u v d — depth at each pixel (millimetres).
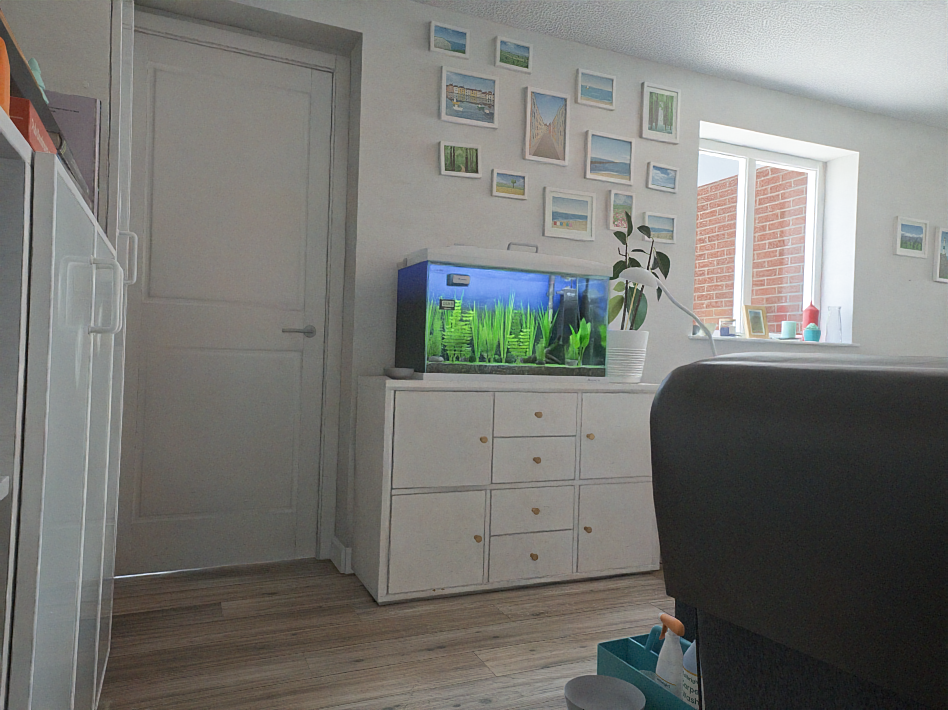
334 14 2629
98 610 1413
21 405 686
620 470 2695
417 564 2357
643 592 2551
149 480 2564
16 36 1367
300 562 2767
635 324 2845
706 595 1004
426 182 2782
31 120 697
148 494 2563
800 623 878
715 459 940
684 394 1000
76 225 875
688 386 1004
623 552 2702
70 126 1354
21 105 685
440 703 1699
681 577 1040
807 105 3633
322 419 2816
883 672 801
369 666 1882
